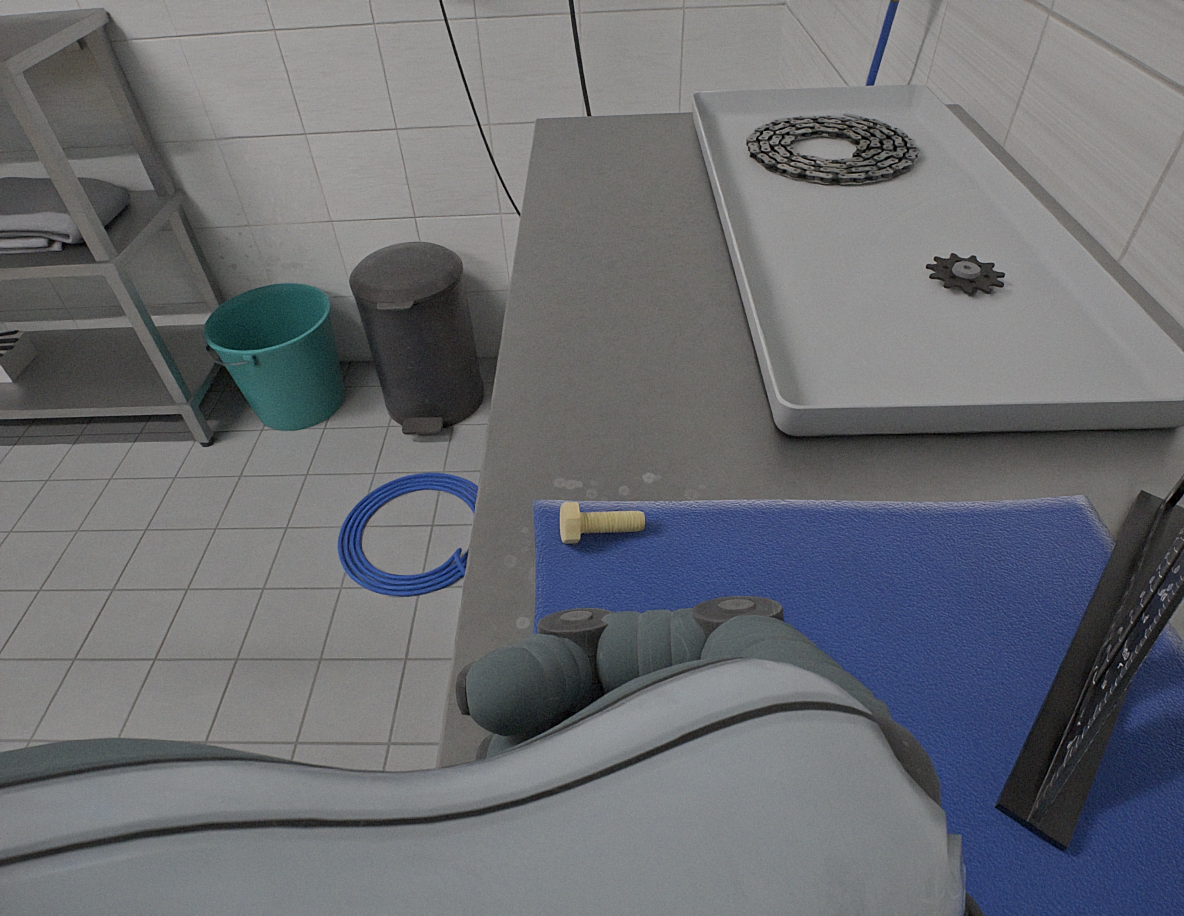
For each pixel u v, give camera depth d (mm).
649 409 398
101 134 1551
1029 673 276
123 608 1431
